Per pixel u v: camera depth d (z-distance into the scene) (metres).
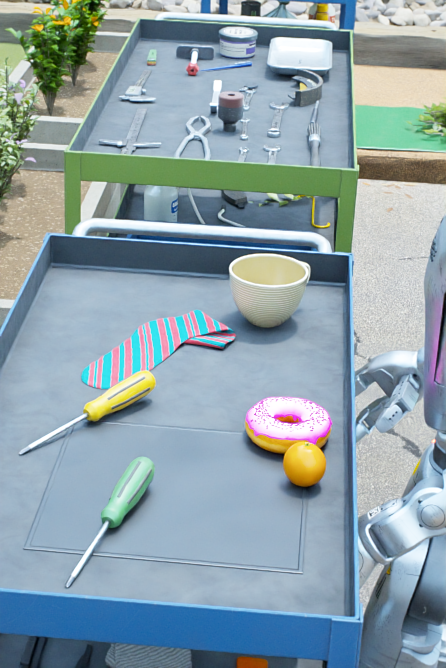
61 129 3.670
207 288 2.013
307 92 2.760
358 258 4.160
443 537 1.626
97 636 1.293
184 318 1.908
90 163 2.328
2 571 1.384
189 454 1.596
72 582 1.373
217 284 2.027
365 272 4.069
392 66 5.747
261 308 1.859
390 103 5.274
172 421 1.665
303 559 1.421
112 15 5.810
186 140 2.521
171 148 2.505
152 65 2.992
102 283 2.014
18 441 1.609
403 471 3.087
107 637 1.293
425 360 1.574
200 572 1.396
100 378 1.750
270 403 1.644
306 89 2.763
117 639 1.293
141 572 1.392
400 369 1.891
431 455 1.696
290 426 1.591
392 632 1.632
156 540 1.441
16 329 1.844
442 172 4.760
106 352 1.819
